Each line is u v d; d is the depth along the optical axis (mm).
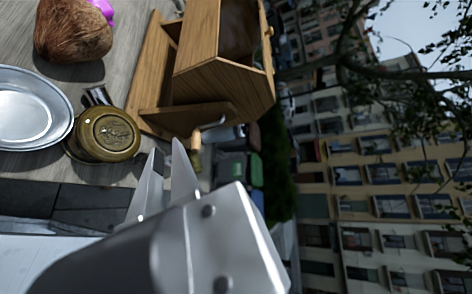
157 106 476
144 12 488
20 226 551
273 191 3689
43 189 712
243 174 1919
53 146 269
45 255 271
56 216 742
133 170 403
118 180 366
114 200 1000
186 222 72
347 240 13408
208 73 317
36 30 230
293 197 3479
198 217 72
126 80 411
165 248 53
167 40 547
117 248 54
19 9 239
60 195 766
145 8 493
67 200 789
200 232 67
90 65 336
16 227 541
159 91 489
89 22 251
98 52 291
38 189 697
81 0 245
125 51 416
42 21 226
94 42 270
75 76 309
